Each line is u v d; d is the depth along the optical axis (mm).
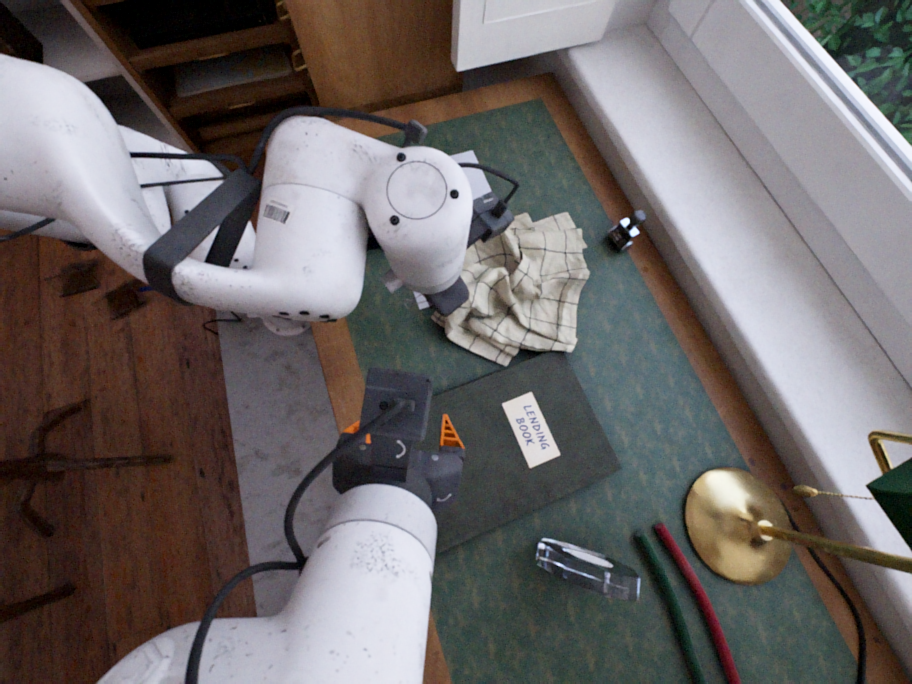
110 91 1523
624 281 623
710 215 586
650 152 621
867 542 453
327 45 639
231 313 750
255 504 645
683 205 590
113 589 1089
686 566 482
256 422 687
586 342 587
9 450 1194
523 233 617
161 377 1285
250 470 661
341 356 566
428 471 261
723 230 579
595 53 690
